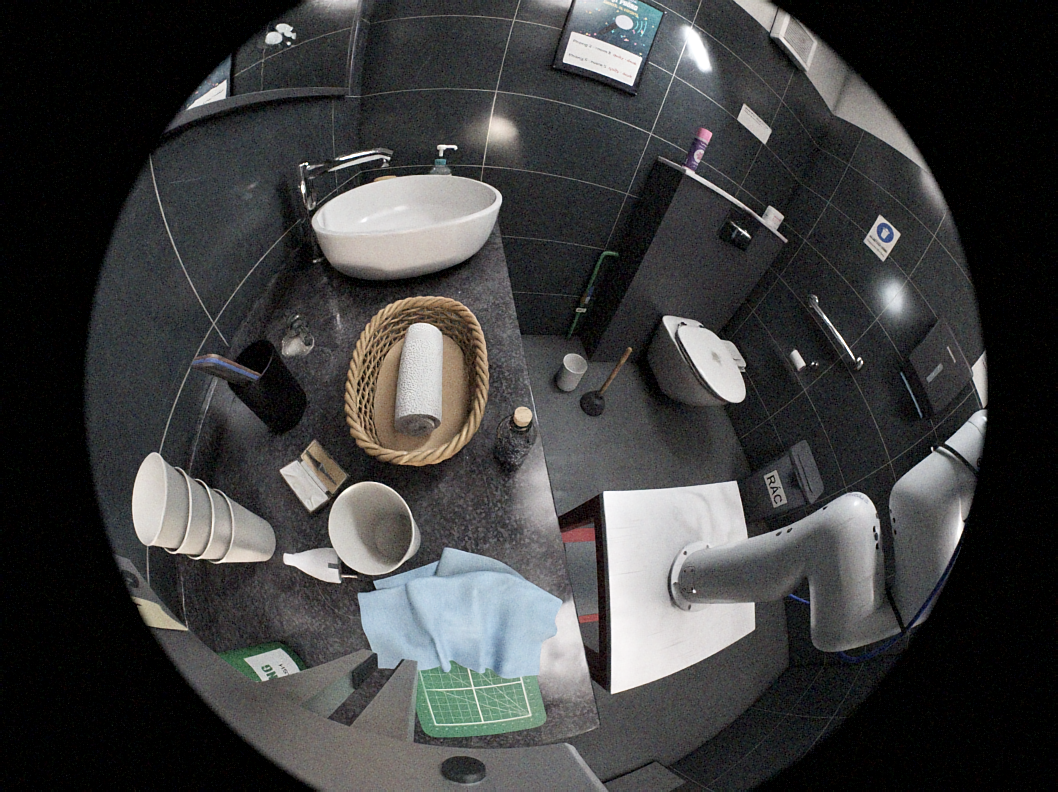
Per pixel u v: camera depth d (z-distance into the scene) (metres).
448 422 0.315
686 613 0.297
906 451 0.360
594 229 1.062
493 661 0.177
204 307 0.172
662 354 1.314
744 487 1.152
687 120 0.599
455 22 0.249
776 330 1.170
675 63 0.383
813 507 0.873
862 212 0.417
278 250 0.340
